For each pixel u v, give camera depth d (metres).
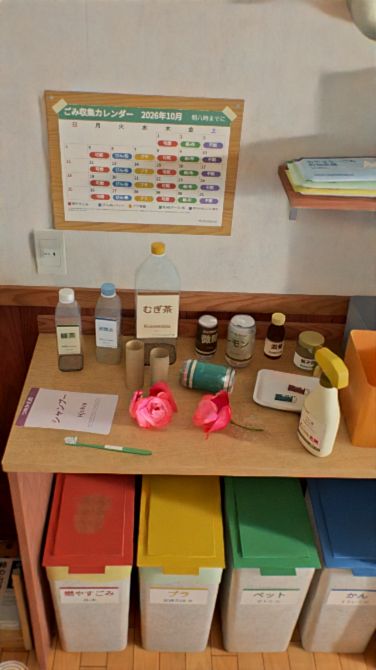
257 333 1.611
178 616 1.690
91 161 1.354
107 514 1.652
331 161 1.293
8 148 1.342
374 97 1.299
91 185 1.386
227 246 1.489
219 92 1.285
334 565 1.566
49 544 1.573
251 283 1.550
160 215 1.431
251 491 1.742
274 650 1.815
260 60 1.252
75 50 1.233
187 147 1.342
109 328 1.436
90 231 1.458
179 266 1.517
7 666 1.753
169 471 1.256
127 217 1.432
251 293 1.560
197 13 1.200
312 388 1.463
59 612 1.664
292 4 1.195
